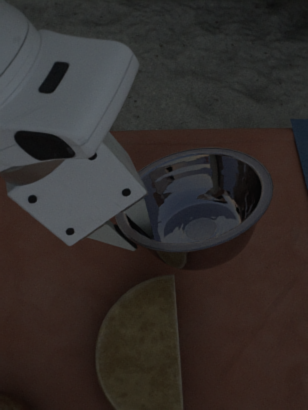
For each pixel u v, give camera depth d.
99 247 0.479
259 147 0.546
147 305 0.420
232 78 1.359
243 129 0.557
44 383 0.411
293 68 1.394
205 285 0.463
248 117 1.283
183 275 0.468
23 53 0.252
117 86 0.248
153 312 0.417
